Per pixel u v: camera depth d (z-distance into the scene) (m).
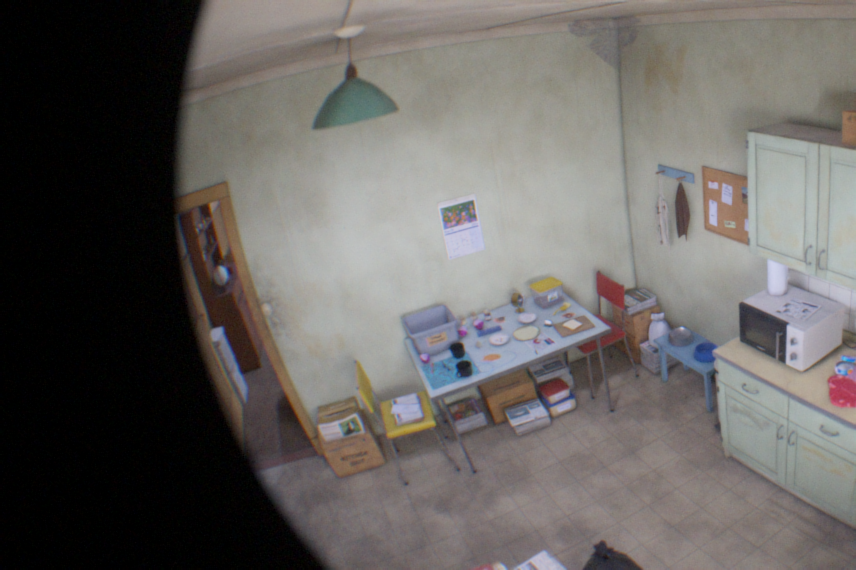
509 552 2.165
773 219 2.766
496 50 3.272
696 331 4.069
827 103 2.767
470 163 3.288
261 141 2.076
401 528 2.083
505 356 2.967
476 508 2.444
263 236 2.146
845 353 2.846
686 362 3.627
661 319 4.090
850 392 2.474
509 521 2.405
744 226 3.402
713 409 3.656
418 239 3.063
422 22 1.580
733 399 2.899
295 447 2.364
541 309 3.579
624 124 4.146
